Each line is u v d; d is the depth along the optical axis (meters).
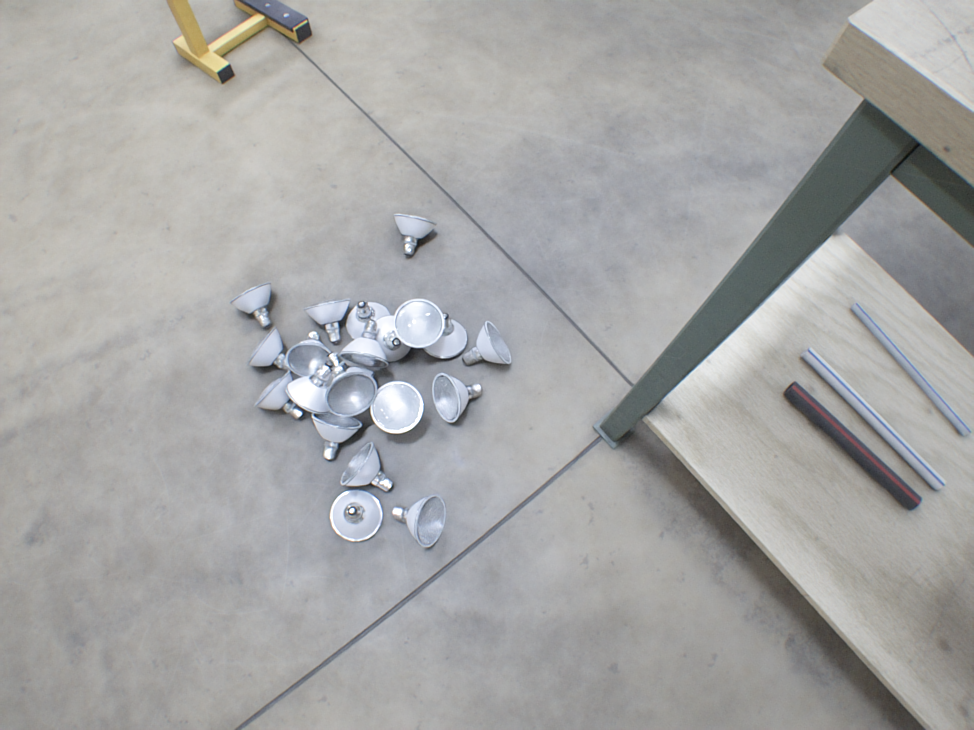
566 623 0.956
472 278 1.218
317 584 0.964
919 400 0.934
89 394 1.078
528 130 1.392
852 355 0.964
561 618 0.959
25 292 1.164
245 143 1.348
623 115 1.429
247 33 1.490
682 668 0.928
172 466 1.031
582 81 1.474
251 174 1.309
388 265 1.222
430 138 1.369
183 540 0.978
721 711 0.898
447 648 0.932
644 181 1.344
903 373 0.954
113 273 1.191
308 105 1.404
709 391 0.926
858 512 0.851
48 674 0.868
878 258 1.295
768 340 0.968
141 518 0.988
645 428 1.103
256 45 1.498
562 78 1.474
